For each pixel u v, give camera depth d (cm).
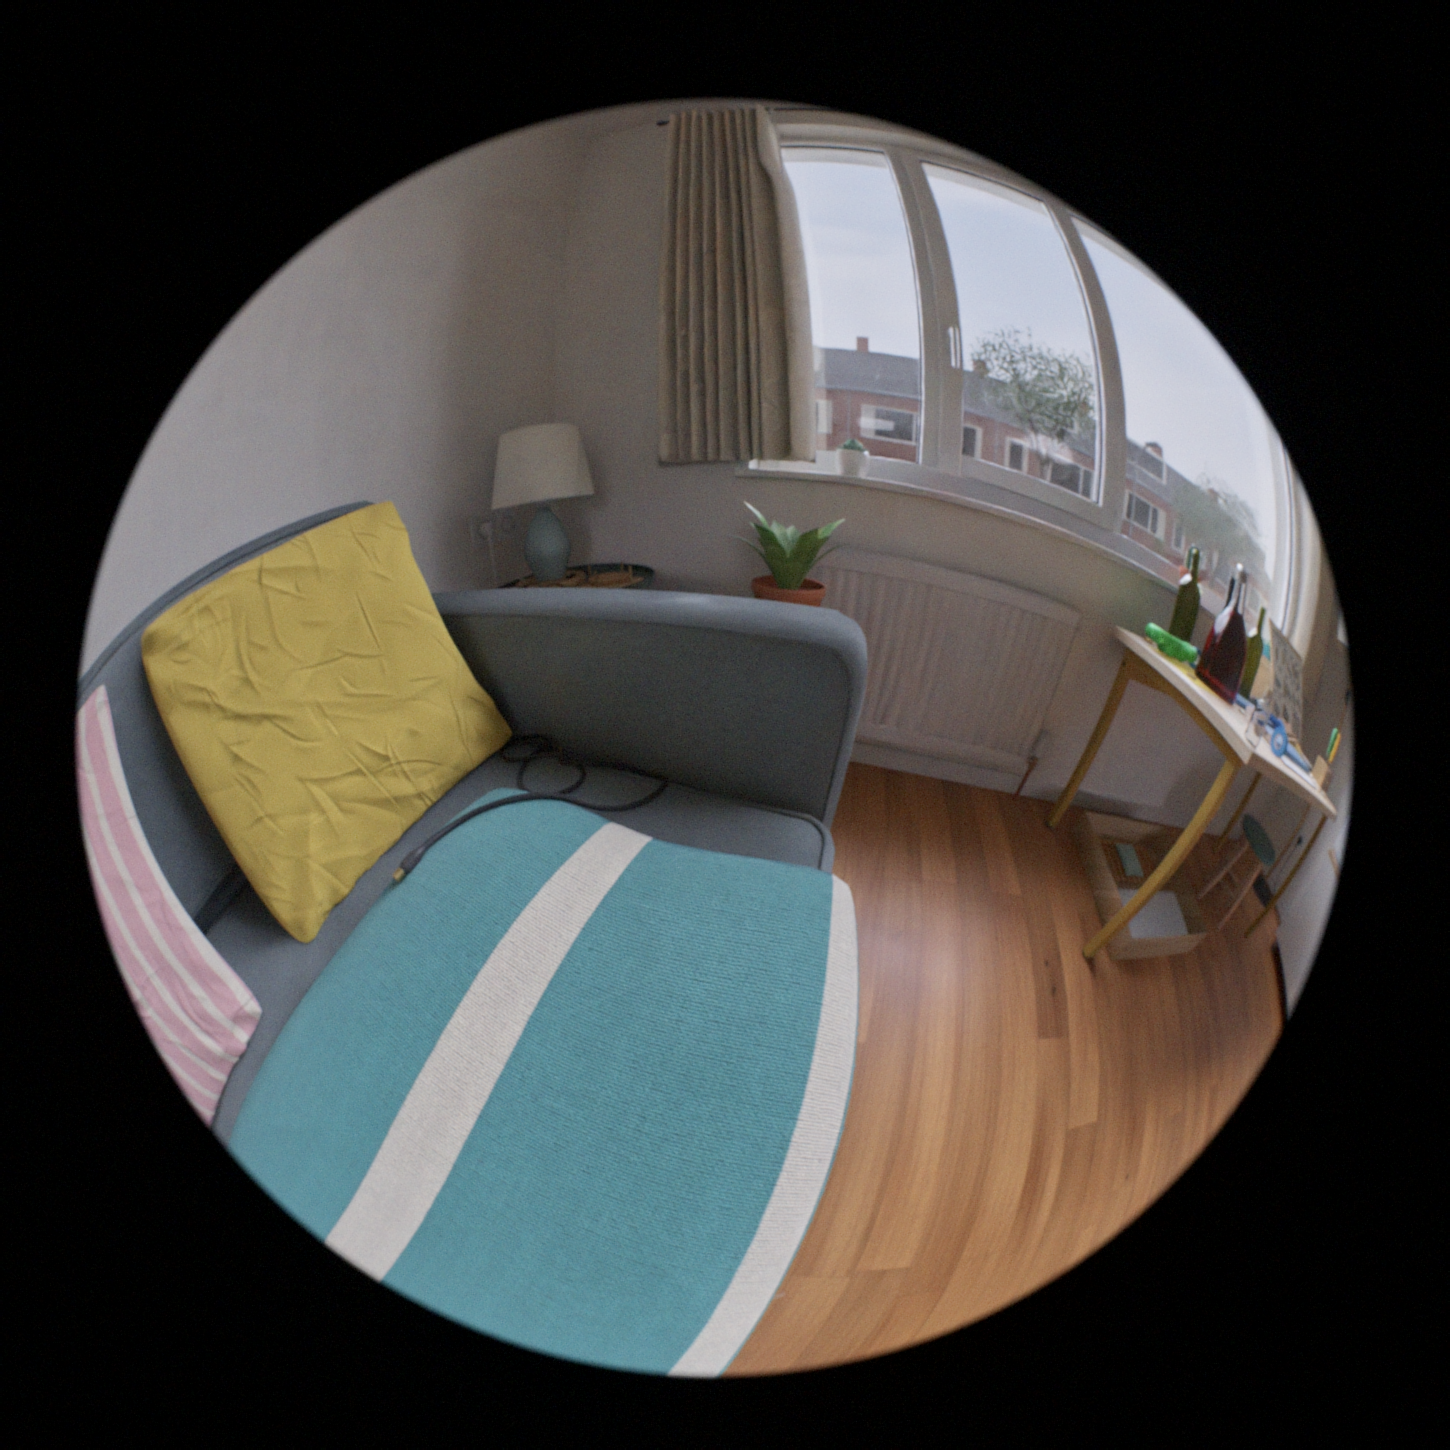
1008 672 82.6
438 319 36.5
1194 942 37.9
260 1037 10.0
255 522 25.8
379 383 35.5
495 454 74.4
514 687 50.5
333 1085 9.1
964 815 97.7
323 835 24.4
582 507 102.5
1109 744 83.0
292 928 20.3
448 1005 17.7
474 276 34.1
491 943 22.1
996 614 76.5
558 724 50.9
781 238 35.1
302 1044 10.3
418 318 31.9
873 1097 43.2
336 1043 11.8
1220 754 58.6
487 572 86.7
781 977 22.3
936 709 95.4
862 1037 53.1
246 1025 9.2
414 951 19.8
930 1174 28.1
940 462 72.9
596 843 32.3
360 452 41.0
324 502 38.7
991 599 75.2
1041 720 84.2
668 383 70.2
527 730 54.7
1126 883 67.0
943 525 76.1
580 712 48.1
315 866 23.1
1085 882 72.0
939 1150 31.7
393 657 33.2
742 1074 16.8
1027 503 70.1
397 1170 6.8
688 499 93.2
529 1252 5.4
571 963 22.7
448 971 19.5
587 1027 19.2
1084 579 66.2
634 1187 10.9
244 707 17.6
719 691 40.8
